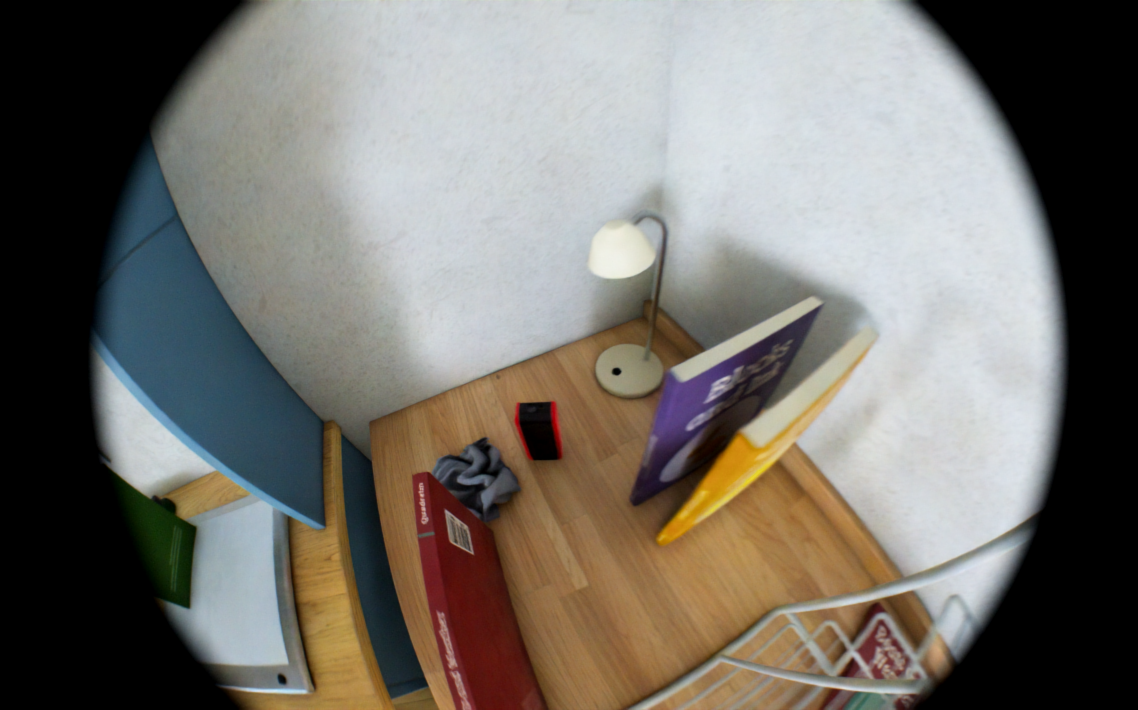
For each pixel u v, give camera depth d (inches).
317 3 4.51
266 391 12.03
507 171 14.11
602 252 13.79
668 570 13.21
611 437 18.73
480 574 9.97
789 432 7.75
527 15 8.94
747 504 15.16
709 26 9.64
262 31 3.91
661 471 13.09
